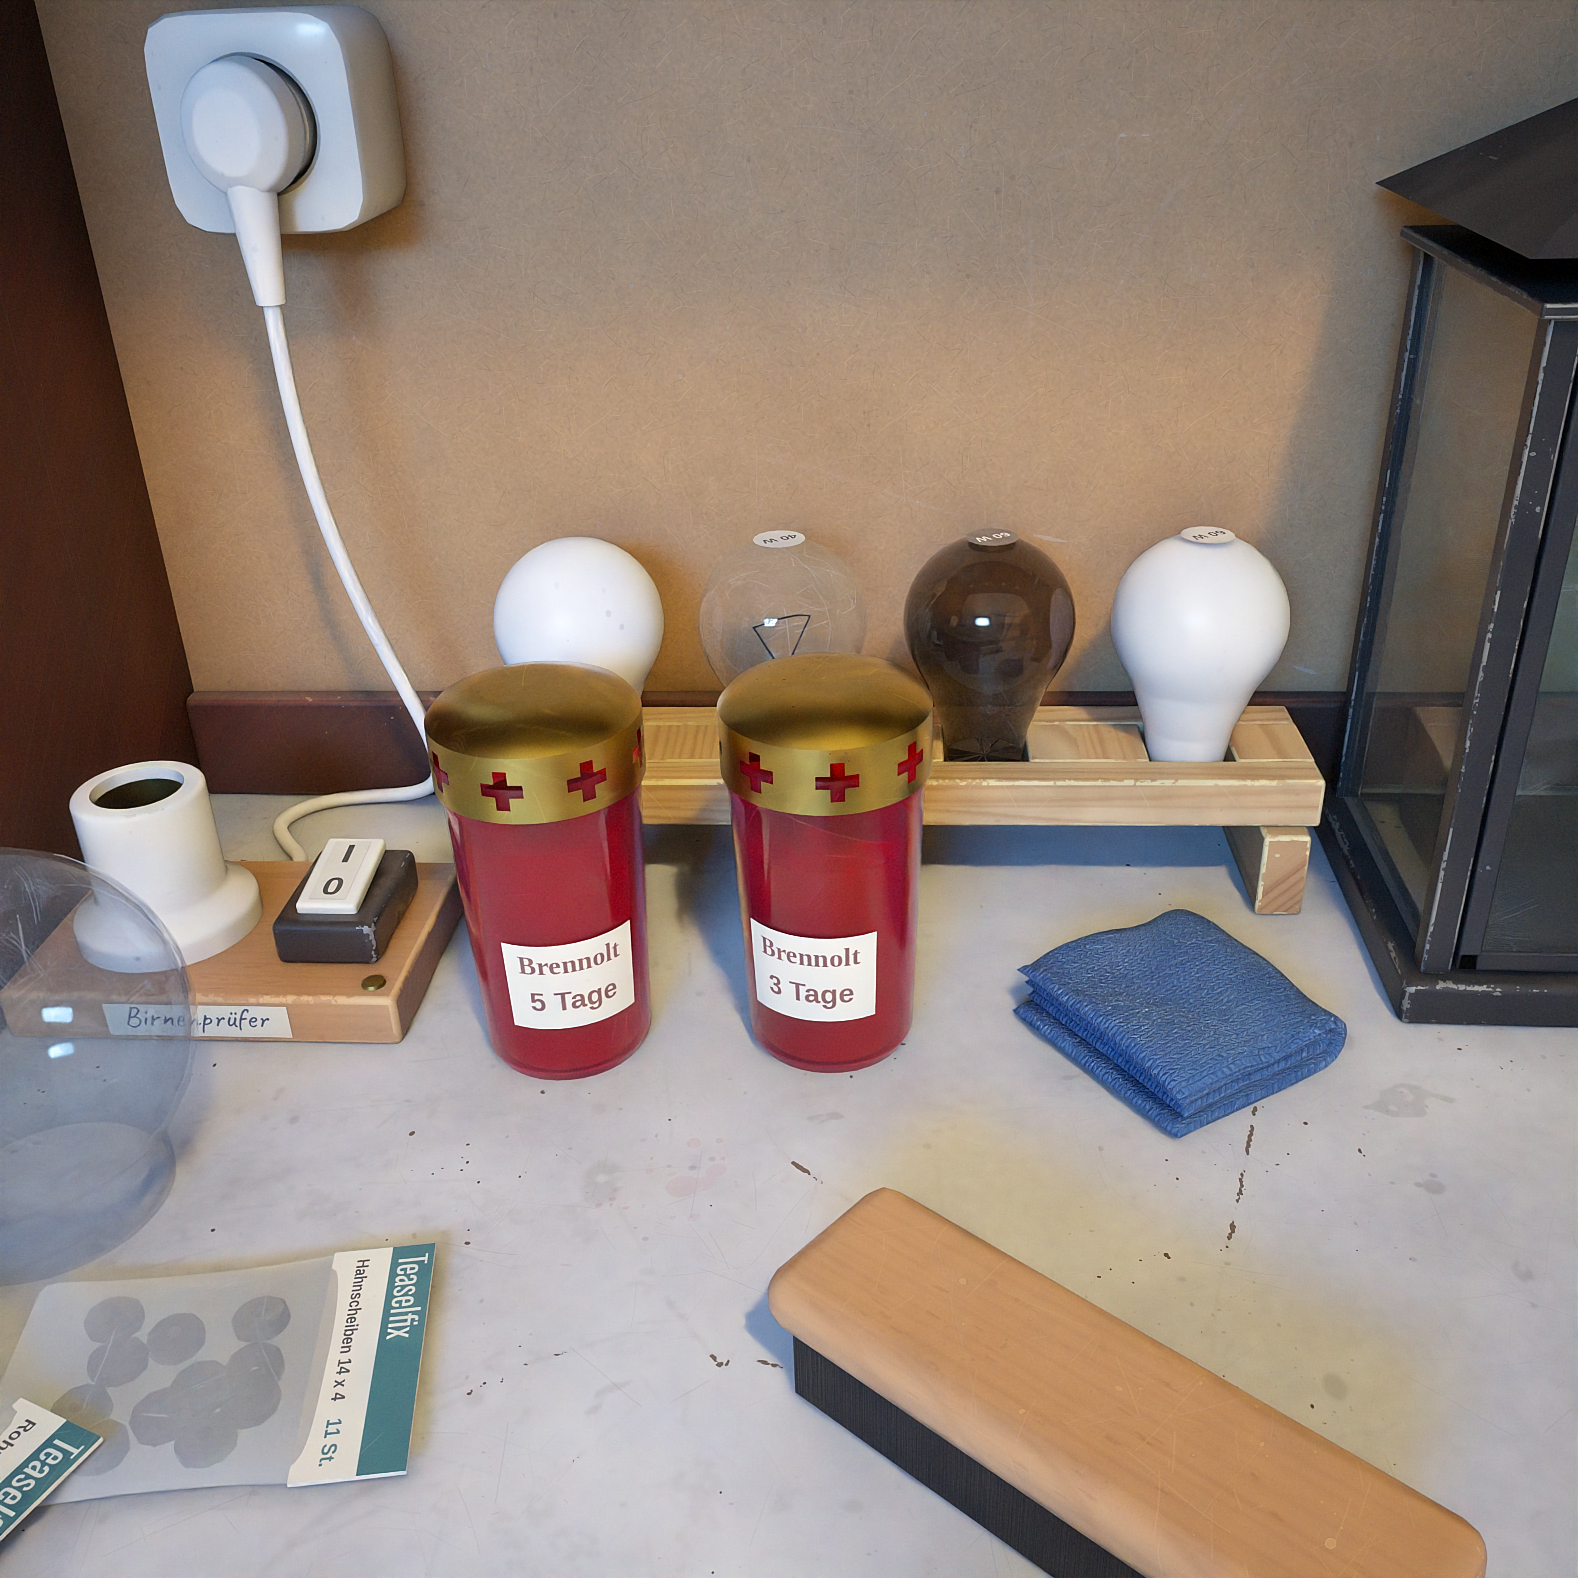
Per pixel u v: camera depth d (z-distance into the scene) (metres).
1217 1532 0.286
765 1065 0.473
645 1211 0.419
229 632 0.618
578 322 0.551
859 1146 0.439
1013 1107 0.452
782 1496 0.339
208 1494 0.344
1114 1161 0.431
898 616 0.596
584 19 0.505
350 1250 0.409
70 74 0.523
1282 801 0.524
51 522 0.525
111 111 0.528
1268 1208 0.413
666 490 0.578
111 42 0.517
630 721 0.428
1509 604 0.420
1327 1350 0.370
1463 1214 0.409
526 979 0.448
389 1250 0.401
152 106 0.526
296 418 0.513
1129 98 0.505
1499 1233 0.402
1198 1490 0.294
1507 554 0.414
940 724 0.569
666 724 0.576
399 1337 0.375
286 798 0.639
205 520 0.596
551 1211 0.420
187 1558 0.330
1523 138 0.443
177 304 0.557
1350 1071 0.462
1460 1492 0.335
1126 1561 0.293
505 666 0.453
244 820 0.623
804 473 0.571
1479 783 0.446
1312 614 0.584
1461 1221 0.406
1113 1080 0.453
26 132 0.509
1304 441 0.554
